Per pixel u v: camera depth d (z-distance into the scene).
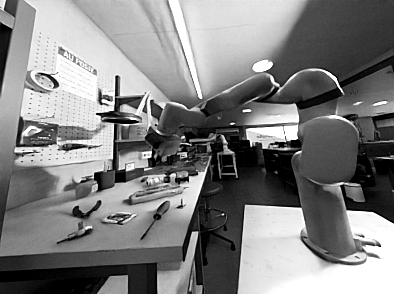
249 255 0.315
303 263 0.286
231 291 0.761
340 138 0.263
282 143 3.497
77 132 0.647
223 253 1.031
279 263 0.289
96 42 0.845
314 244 0.326
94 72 0.782
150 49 1.086
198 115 0.415
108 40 0.954
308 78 0.335
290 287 0.240
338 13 0.872
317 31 1.007
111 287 0.454
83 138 0.674
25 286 0.443
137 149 1.168
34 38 0.521
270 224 0.429
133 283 0.221
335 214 0.305
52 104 0.557
